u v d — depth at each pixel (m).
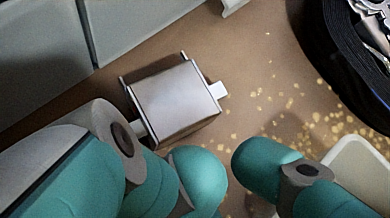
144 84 0.209
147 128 0.203
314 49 0.260
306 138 0.251
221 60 0.258
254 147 0.138
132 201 0.075
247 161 0.136
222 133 0.240
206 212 0.105
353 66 0.236
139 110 0.204
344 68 0.243
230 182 0.230
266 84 0.259
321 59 0.257
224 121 0.243
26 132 0.215
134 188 0.069
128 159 0.068
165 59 0.249
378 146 0.260
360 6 0.246
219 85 0.233
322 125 0.257
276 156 0.130
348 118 0.262
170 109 0.207
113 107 0.076
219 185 0.105
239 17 0.273
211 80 0.251
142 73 0.242
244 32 0.269
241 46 0.265
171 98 0.209
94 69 0.233
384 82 0.239
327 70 0.258
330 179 0.117
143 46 0.249
